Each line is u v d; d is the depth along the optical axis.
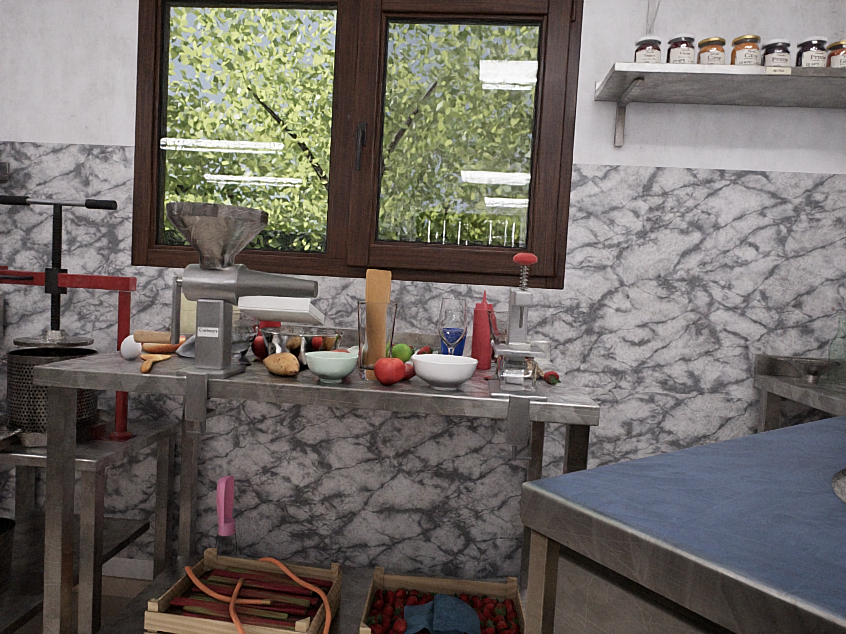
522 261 1.152
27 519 1.848
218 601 1.486
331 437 1.889
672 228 1.770
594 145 1.778
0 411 1.977
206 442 1.924
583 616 0.585
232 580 1.573
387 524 1.889
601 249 1.790
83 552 1.507
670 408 1.798
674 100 1.722
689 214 1.764
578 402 1.141
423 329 1.847
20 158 1.925
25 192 1.930
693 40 1.588
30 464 1.496
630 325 1.795
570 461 1.155
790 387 1.563
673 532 0.521
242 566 1.664
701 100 1.709
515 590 1.583
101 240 1.917
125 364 1.287
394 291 1.848
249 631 1.351
